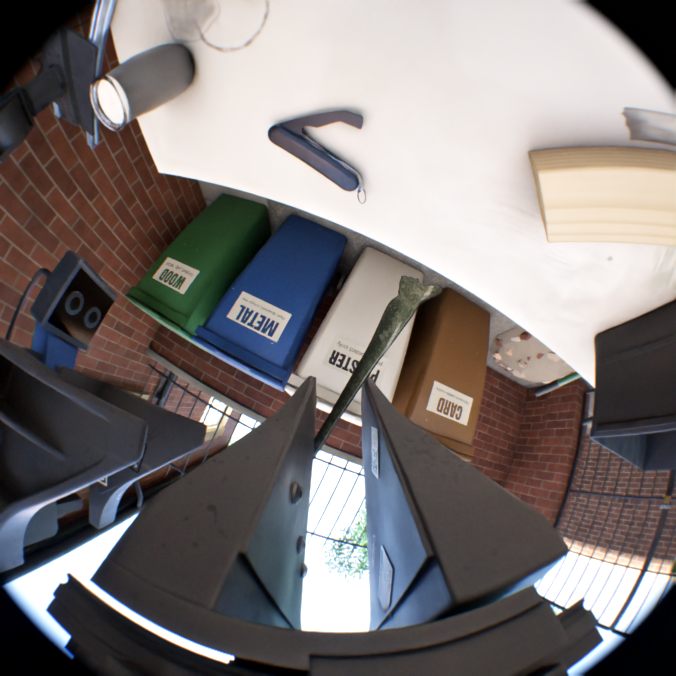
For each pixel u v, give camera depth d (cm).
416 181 17.8
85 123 12.4
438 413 107.0
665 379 7.4
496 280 23.5
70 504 5.6
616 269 11.9
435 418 106.0
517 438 181.2
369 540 5.7
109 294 9.8
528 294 22.4
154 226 111.1
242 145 19.7
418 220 21.8
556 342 25.9
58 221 46.2
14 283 32.8
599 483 158.8
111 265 91.1
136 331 134.0
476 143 12.0
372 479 6.0
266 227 144.5
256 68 10.8
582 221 9.3
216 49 8.5
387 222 23.9
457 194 17.1
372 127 14.5
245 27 6.7
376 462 5.5
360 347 111.2
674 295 6.9
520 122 8.6
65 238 54.0
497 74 6.4
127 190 77.1
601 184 6.3
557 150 8.2
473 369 118.7
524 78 5.5
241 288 110.0
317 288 118.2
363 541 671.7
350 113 13.2
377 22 5.8
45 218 38.5
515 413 188.3
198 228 118.4
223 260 114.5
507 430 182.0
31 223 32.3
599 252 12.2
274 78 11.7
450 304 129.0
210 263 111.5
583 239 10.2
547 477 120.5
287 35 7.7
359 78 10.6
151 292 101.4
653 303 10.0
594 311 17.5
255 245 141.6
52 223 43.4
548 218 11.1
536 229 15.3
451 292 132.2
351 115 13.4
